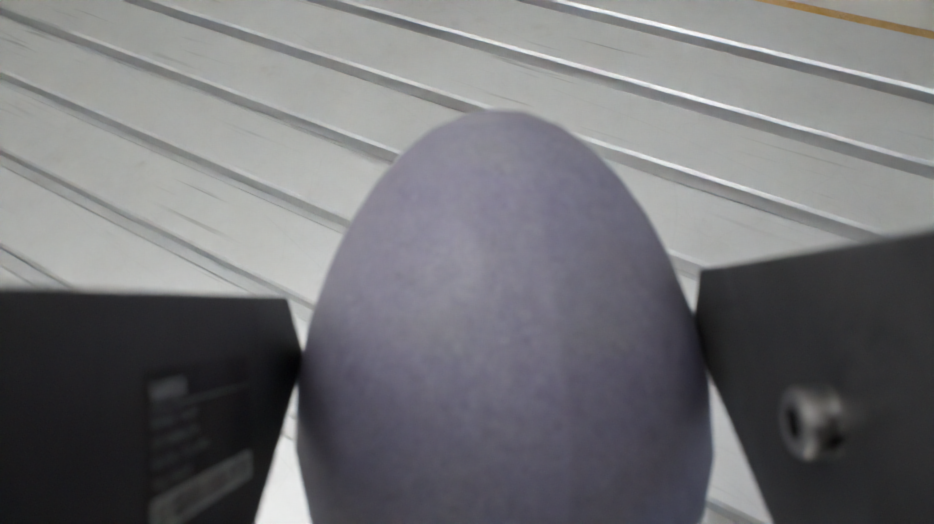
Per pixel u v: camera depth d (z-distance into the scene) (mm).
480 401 75
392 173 93
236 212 372
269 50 444
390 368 79
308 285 339
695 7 413
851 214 321
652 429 79
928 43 373
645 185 346
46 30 505
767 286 71
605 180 90
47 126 432
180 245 380
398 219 86
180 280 351
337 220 368
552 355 76
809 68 380
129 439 54
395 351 79
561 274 79
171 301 63
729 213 330
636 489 78
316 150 389
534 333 76
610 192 89
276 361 90
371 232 88
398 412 77
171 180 391
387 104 402
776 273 69
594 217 84
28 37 488
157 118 422
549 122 95
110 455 51
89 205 406
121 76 449
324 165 382
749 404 79
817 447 57
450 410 75
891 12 380
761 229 323
